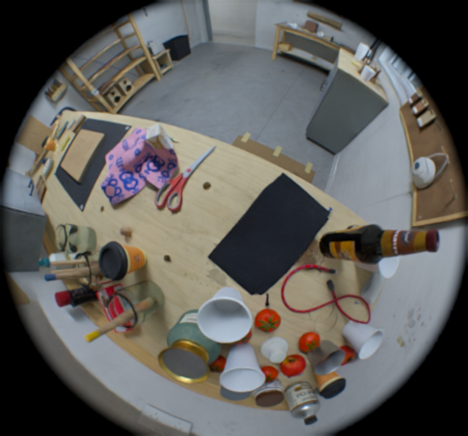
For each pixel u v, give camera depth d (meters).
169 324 0.323
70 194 0.379
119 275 0.233
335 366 0.234
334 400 0.177
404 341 0.136
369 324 0.297
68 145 0.426
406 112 0.289
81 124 0.437
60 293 0.204
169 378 0.252
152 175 0.350
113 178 0.321
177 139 0.386
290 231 0.340
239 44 1.725
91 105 1.131
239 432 0.127
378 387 0.099
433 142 0.161
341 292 0.321
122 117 0.416
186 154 0.378
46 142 0.336
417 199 0.266
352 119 0.804
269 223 0.343
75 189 0.380
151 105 1.486
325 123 1.020
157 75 1.467
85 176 0.384
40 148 0.380
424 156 0.225
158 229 0.354
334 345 0.263
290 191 0.352
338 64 0.484
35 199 0.218
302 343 0.276
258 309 0.325
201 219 0.355
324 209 0.341
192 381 0.173
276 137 1.355
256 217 0.344
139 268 0.319
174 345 0.211
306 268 0.333
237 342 0.274
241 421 0.170
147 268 0.343
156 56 1.183
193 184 0.366
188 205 0.360
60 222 0.370
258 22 1.056
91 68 0.672
